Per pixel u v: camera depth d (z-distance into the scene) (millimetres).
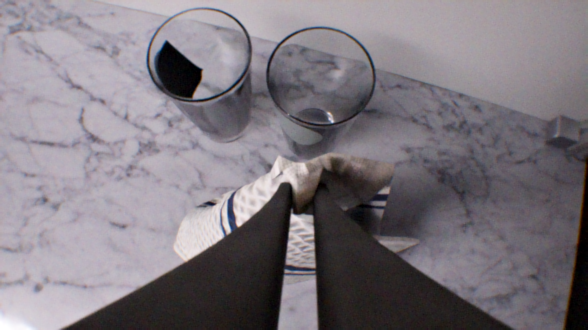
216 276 54
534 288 423
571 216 442
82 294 424
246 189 149
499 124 469
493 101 470
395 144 463
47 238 439
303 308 421
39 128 471
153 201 449
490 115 472
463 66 424
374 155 460
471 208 445
